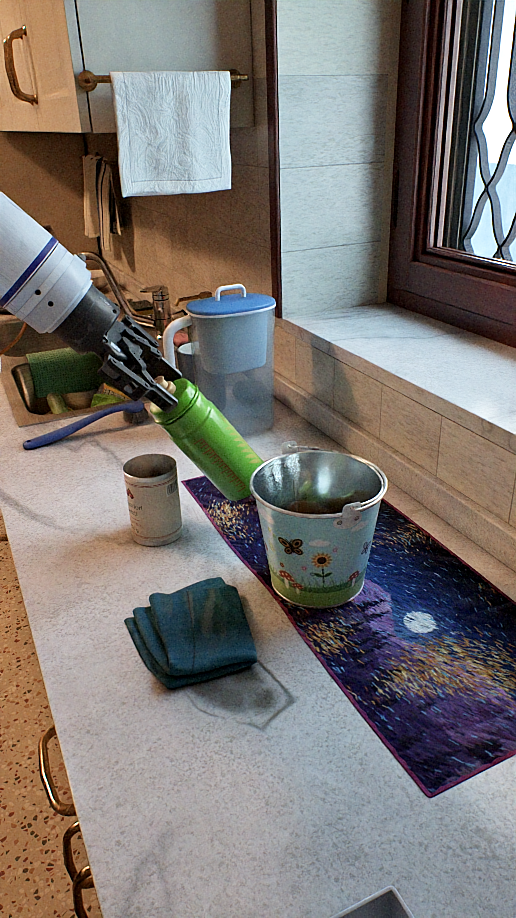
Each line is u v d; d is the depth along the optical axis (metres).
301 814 0.583
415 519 0.998
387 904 0.483
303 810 0.586
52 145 2.499
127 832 0.573
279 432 1.287
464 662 0.736
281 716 0.679
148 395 0.825
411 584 0.860
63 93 1.243
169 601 0.821
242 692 0.708
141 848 0.560
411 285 1.347
